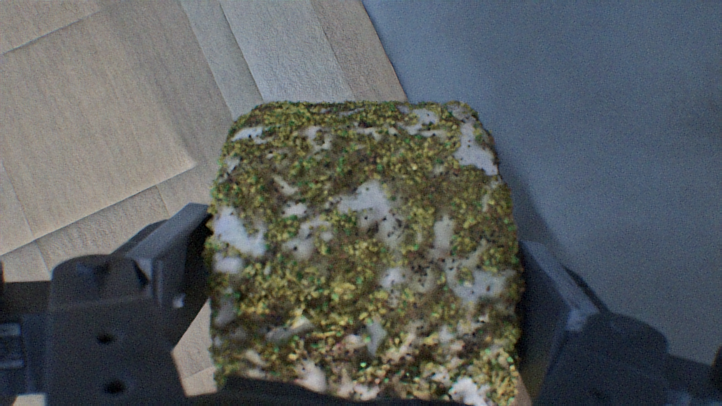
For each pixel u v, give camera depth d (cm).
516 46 21.6
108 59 20.7
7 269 20.2
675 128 21.6
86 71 20.7
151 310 6.3
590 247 21.3
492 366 10.6
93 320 6.0
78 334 5.7
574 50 21.7
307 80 20.9
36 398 20.0
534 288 10.5
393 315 10.3
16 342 7.7
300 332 10.3
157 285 9.2
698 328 21.3
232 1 20.9
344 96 20.9
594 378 6.0
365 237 10.5
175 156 20.6
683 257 21.4
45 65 20.6
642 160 21.5
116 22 20.8
